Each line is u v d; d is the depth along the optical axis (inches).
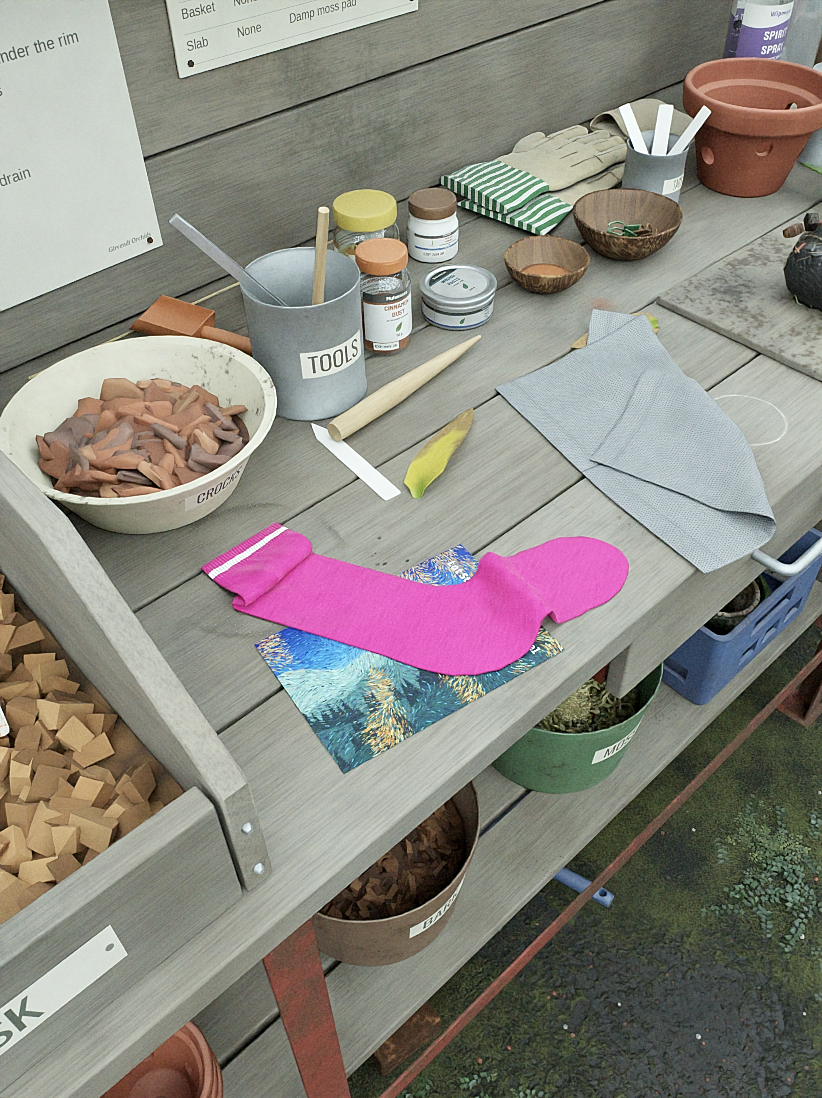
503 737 24.58
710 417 32.16
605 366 34.96
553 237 40.15
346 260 32.80
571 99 49.95
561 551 28.67
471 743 24.10
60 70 31.45
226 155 37.58
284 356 31.82
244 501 30.71
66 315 36.41
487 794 49.18
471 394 34.58
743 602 54.92
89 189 34.27
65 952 17.58
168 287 38.91
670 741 51.22
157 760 21.62
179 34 33.58
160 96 34.46
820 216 43.05
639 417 33.05
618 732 44.93
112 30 31.93
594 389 34.28
